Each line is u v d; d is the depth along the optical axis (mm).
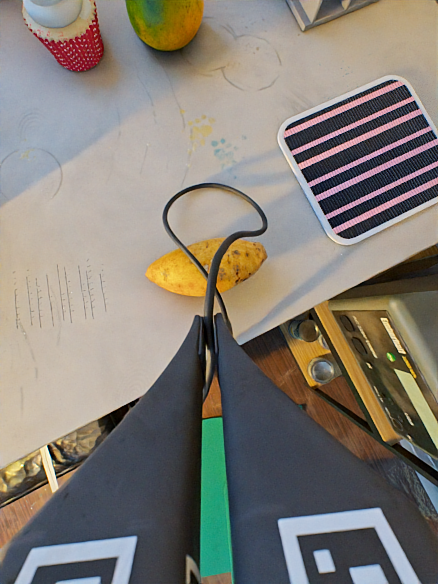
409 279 277
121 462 57
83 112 271
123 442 61
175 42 259
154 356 250
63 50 248
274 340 1004
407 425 453
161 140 273
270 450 56
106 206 262
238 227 267
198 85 281
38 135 266
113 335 250
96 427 508
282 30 293
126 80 278
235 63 286
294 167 273
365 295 363
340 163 276
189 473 56
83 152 267
